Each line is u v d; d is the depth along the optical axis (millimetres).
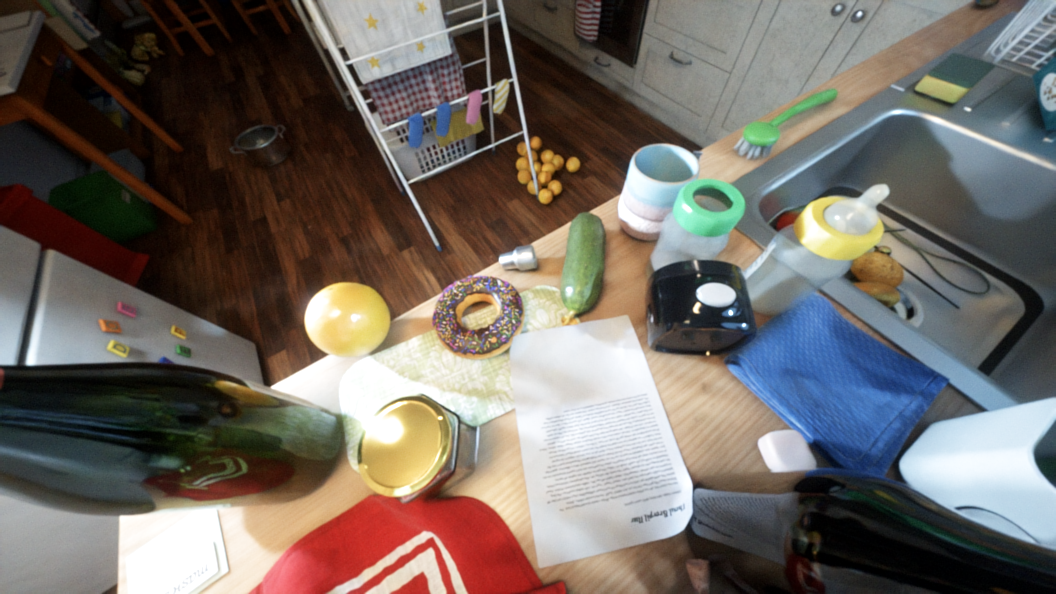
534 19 2499
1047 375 401
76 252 1402
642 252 424
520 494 291
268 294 1516
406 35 1093
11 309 656
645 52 1846
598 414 323
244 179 1963
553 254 429
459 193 1811
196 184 1959
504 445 313
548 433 315
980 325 520
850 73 620
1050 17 644
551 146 1989
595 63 2201
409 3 1038
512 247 1594
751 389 327
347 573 262
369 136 2132
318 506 294
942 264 581
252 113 2347
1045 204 488
